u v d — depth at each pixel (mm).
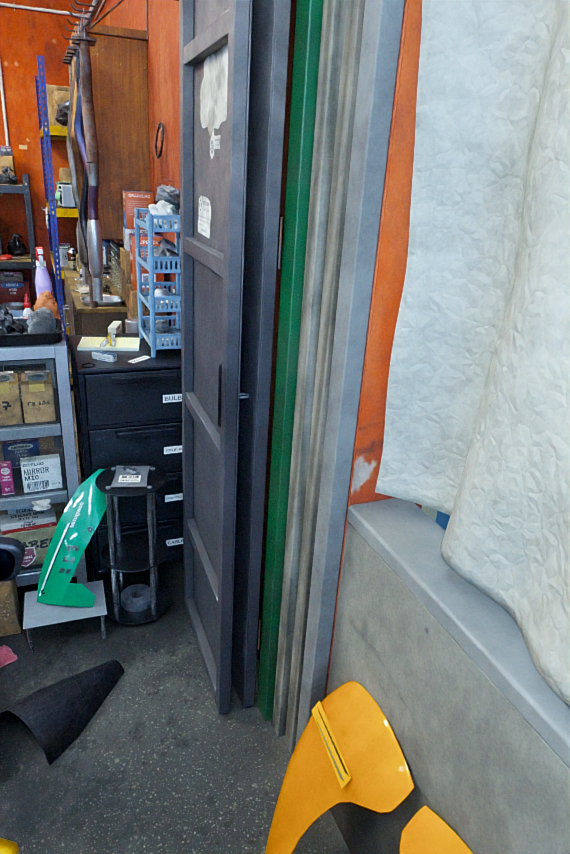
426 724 1085
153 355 2147
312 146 1193
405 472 1199
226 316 1331
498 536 900
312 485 1380
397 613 1144
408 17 938
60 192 3887
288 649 1635
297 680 1604
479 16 867
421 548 1152
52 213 3837
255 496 1544
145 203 2798
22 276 4719
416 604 1078
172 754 1694
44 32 4262
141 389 2087
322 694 1512
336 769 1244
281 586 1622
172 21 2306
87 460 2117
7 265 4344
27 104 4393
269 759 1698
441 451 1158
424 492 1191
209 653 1985
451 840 1014
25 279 4849
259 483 1533
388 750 1180
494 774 915
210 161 1474
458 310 1040
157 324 2333
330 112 1117
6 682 1890
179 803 1562
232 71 1140
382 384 1198
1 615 2044
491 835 936
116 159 2929
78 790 1577
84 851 1436
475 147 942
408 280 1044
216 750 1714
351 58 1038
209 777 1636
